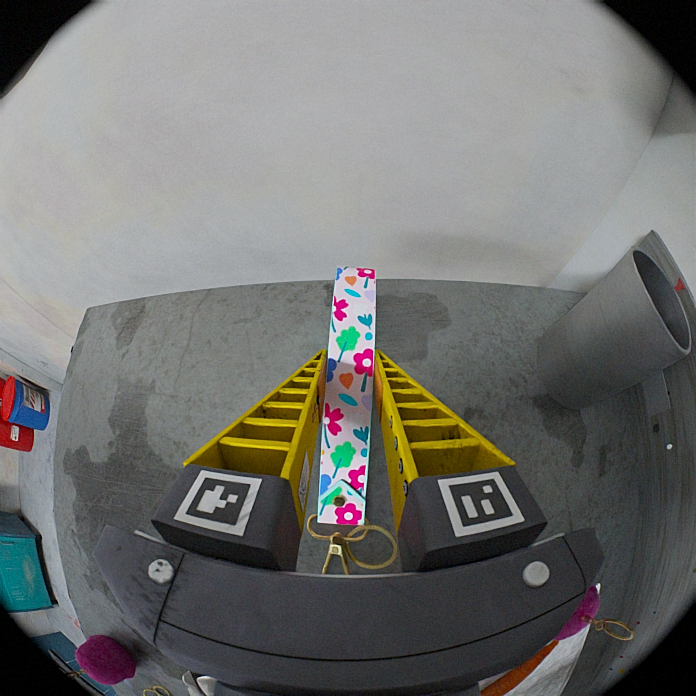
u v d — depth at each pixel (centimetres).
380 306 21.1
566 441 16.1
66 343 44.5
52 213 14.6
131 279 28.9
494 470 6.2
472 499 5.3
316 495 15.3
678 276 9.5
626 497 12.8
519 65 8.3
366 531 13.8
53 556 54.2
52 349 47.2
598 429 16.2
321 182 20.5
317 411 12.6
